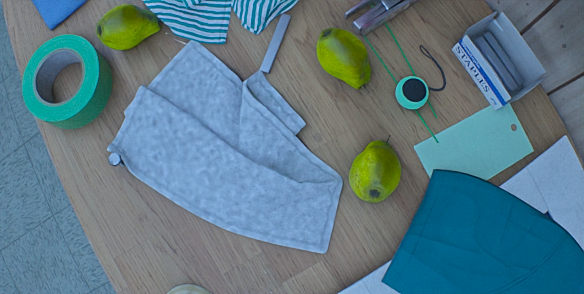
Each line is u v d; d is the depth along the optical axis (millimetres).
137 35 565
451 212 537
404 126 592
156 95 573
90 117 578
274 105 587
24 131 1503
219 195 560
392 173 510
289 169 576
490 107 597
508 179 581
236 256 563
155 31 598
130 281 555
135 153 579
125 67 604
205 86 591
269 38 611
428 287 523
